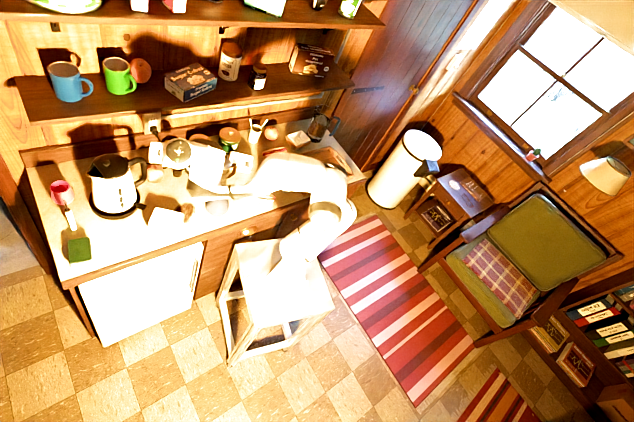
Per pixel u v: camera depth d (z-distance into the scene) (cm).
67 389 167.8
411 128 323.9
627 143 222.5
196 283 187.6
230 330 196.0
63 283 113.8
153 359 186.9
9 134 121.8
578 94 240.4
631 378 235.6
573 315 248.8
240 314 217.3
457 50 253.7
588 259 233.7
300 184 98.2
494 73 279.1
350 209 110.8
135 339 189.8
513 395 246.8
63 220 126.2
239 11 115.7
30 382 165.1
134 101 118.8
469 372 246.6
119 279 131.4
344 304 246.2
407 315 257.5
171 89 126.1
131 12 94.6
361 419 203.7
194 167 101.8
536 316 217.0
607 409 250.9
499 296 240.0
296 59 157.7
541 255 252.2
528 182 276.5
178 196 148.7
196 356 194.7
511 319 234.1
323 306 156.6
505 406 239.5
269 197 160.7
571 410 256.3
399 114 284.9
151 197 144.0
